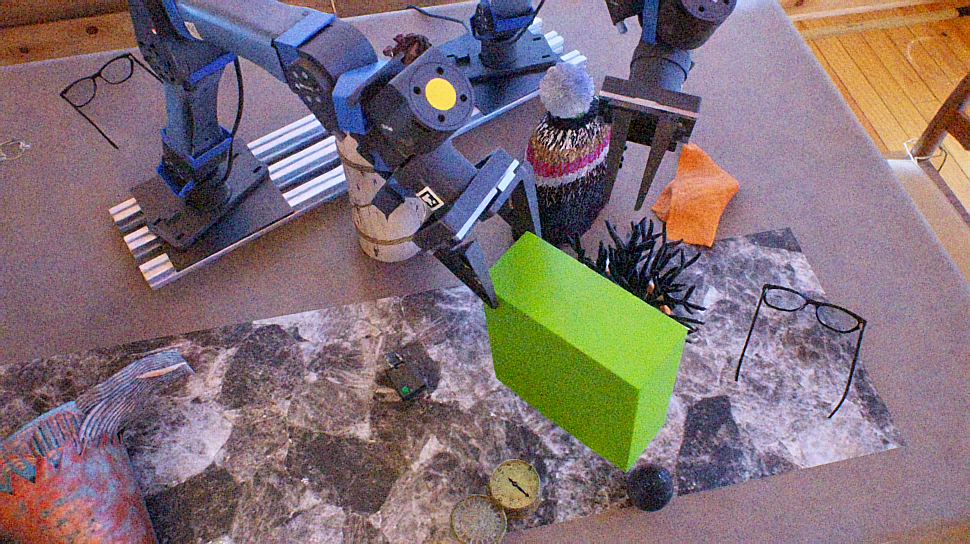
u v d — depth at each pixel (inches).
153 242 44.46
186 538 35.71
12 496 31.20
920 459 37.82
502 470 36.29
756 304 42.98
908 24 103.39
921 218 46.00
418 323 42.34
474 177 27.23
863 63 99.02
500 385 40.19
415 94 23.55
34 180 48.43
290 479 37.34
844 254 44.98
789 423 38.92
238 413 39.31
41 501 31.39
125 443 38.38
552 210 42.46
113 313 42.78
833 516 36.14
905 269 44.32
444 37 56.16
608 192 31.75
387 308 42.90
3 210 47.04
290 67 25.54
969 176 87.94
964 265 56.34
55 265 44.66
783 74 53.82
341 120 25.50
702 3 28.47
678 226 45.82
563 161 40.24
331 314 42.68
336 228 46.16
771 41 55.78
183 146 38.79
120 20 83.55
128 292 43.58
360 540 35.67
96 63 54.42
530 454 38.04
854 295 43.35
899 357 41.08
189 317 42.63
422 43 31.34
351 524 36.09
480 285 28.69
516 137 50.40
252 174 46.21
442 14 57.33
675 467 37.63
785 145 49.97
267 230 45.78
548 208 42.25
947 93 95.84
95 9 81.86
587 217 45.12
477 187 26.91
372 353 41.28
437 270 44.40
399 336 41.88
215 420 39.09
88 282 43.98
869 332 41.97
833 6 103.09
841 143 49.92
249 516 36.31
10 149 49.97
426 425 38.93
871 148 49.32
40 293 43.55
